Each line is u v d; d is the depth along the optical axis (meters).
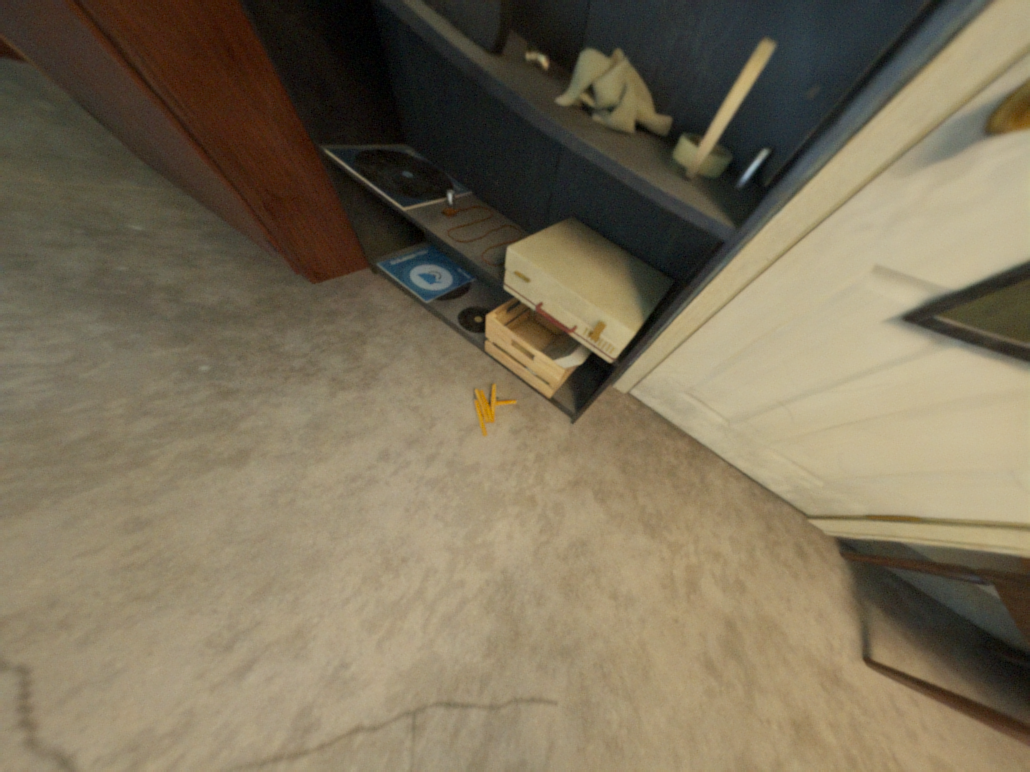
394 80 0.883
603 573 0.796
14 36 0.919
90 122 1.203
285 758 0.538
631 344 0.746
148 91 0.704
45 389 0.738
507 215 0.932
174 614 0.589
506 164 0.822
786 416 0.861
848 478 0.903
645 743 0.652
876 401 0.719
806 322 0.680
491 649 0.651
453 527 0.758
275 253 1.012
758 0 0.471
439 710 0.592
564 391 1.032
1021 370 0.593
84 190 1.045
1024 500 0.733
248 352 0.879
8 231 0.917
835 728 0.775
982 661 0.981
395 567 0.683
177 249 1.013
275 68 0.741
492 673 0.634
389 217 1.099
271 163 0.835
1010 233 0.506
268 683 0.567
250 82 0.755
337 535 0.689
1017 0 0.418
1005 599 0.795
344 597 0.637
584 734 0.630
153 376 0.791
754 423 0.940
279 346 0.913
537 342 1.126
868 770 0.757
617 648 0.716
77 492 0.655
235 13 0.711
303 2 0.729
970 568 0.850
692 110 0.553
